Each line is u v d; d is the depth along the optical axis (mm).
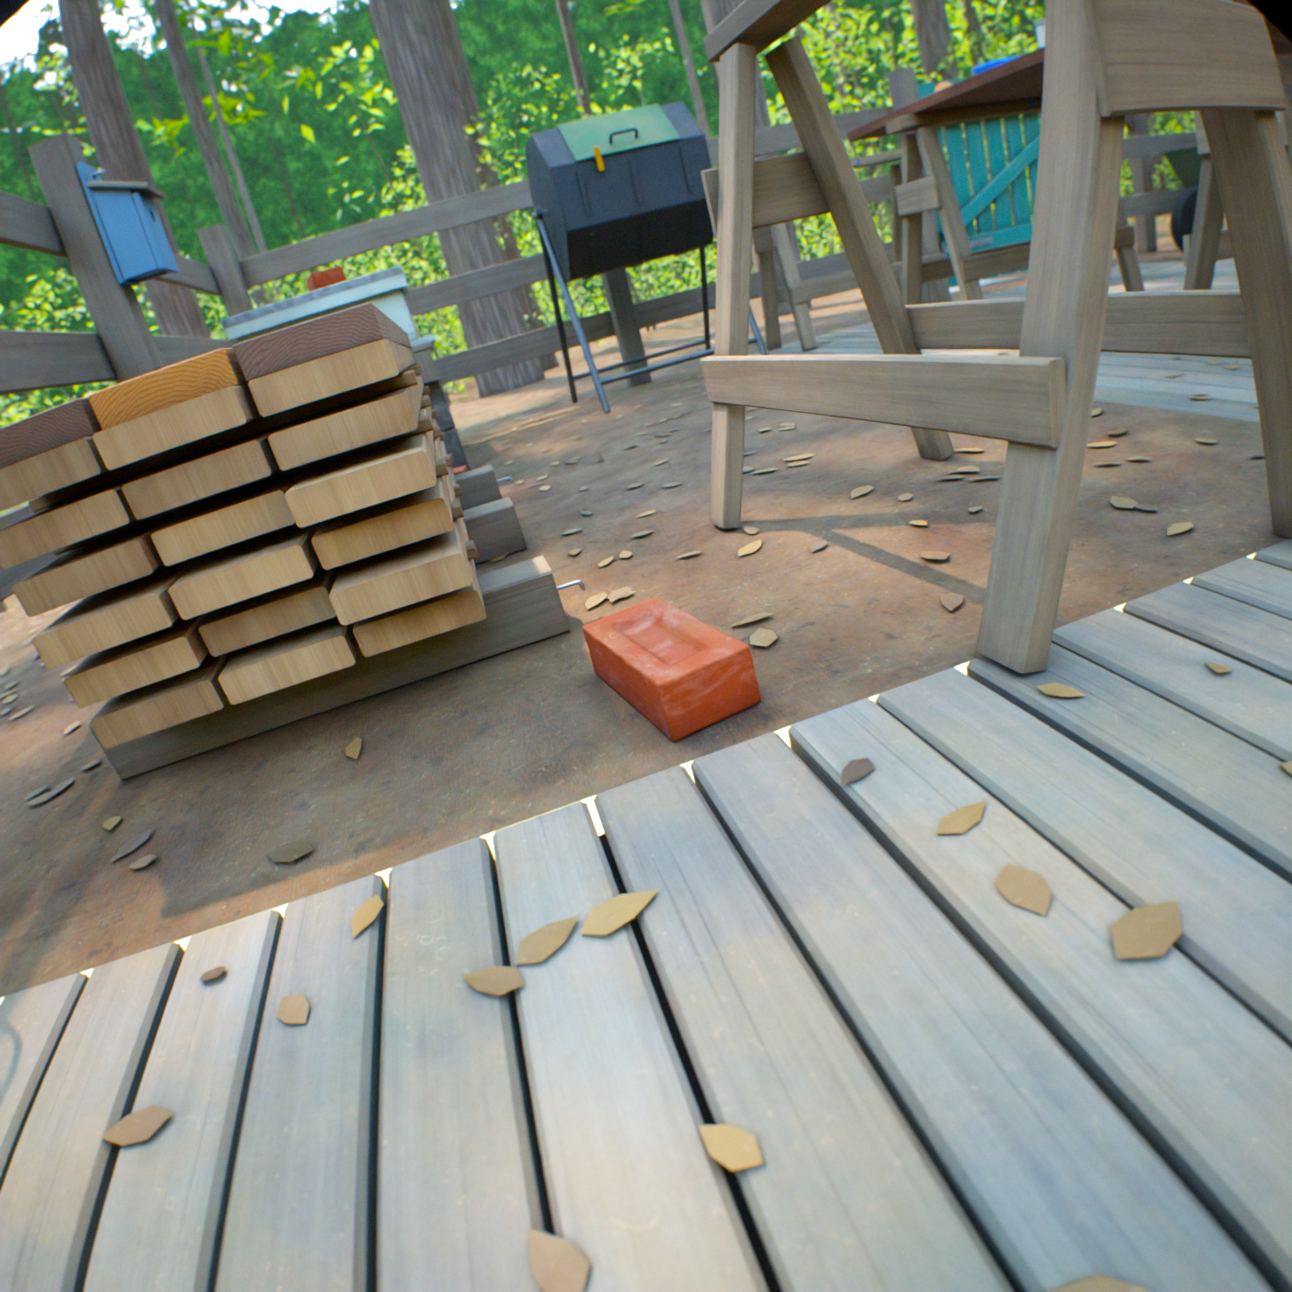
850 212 1156
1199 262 1586
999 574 694
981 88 2018
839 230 1210
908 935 473
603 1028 469
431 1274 354
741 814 619
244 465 772
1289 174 579
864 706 715
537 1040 472
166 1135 461
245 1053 519
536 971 524
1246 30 502
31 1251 391
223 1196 422
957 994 426
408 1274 356
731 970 483
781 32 1033
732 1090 410
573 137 2703
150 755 985
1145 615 738
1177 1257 277
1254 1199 285
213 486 772
